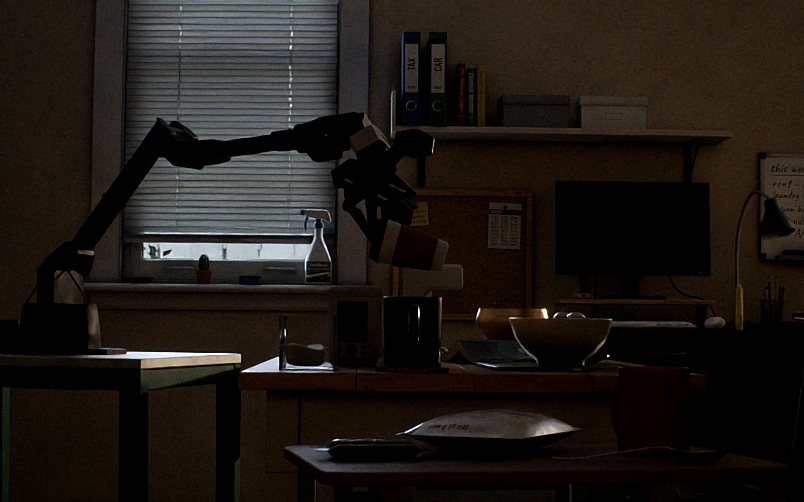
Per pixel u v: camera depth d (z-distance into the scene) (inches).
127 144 224.96
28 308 111.12
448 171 224.73
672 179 225.29
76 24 224.42
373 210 100.18
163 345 223.14
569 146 225.17
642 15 225.99
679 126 225.56
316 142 105.39
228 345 223.32
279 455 92.21
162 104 225.23
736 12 226.28
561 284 224.49
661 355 202.35
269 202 225.02
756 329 213.45
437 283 107.86
